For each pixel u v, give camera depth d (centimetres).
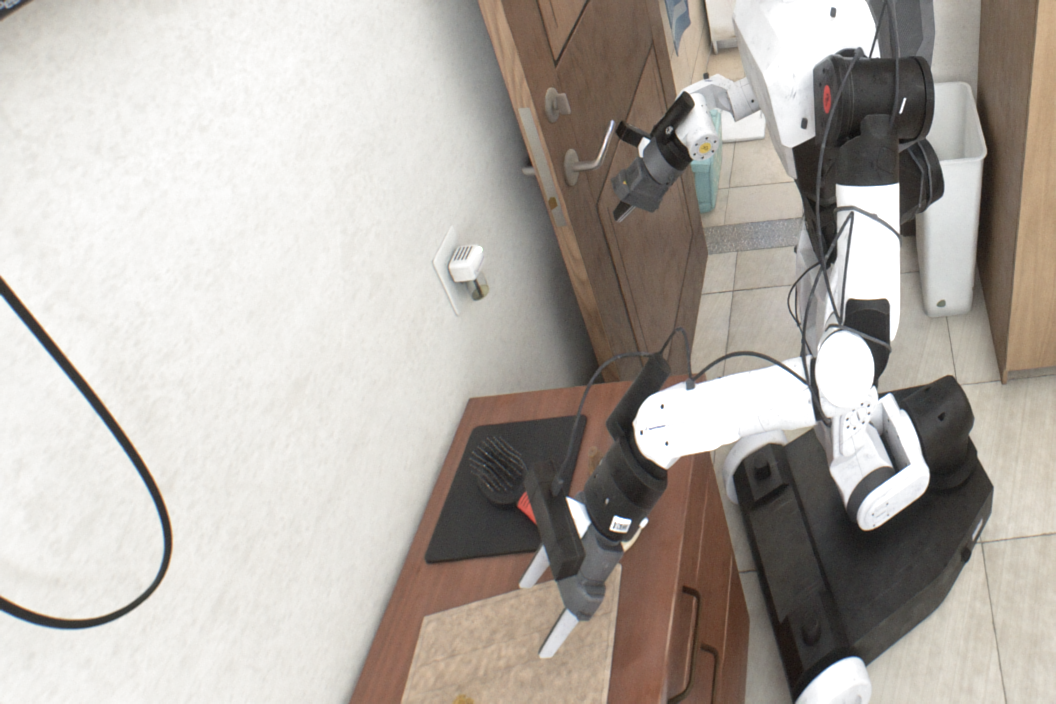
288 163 89.1
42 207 62.0
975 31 225.5
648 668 93.1
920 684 163.8
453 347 122.5
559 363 164.3
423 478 112.4
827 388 85.3
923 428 170.7
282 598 84.7
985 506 177.5
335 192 96.8
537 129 129.9
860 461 159.0
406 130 112.9
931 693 162.5
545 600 99.0
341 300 96.9
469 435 117.8
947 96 232.3
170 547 67.5
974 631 171.0
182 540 72.9
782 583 162.1
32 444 60.3
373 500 101.0
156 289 71.6
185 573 73.0
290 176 89.3
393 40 110.9
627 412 90.3
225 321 79.1
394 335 107.4
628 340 171.1
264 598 82.2
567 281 171.2
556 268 165.4
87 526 64.2
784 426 89.0
